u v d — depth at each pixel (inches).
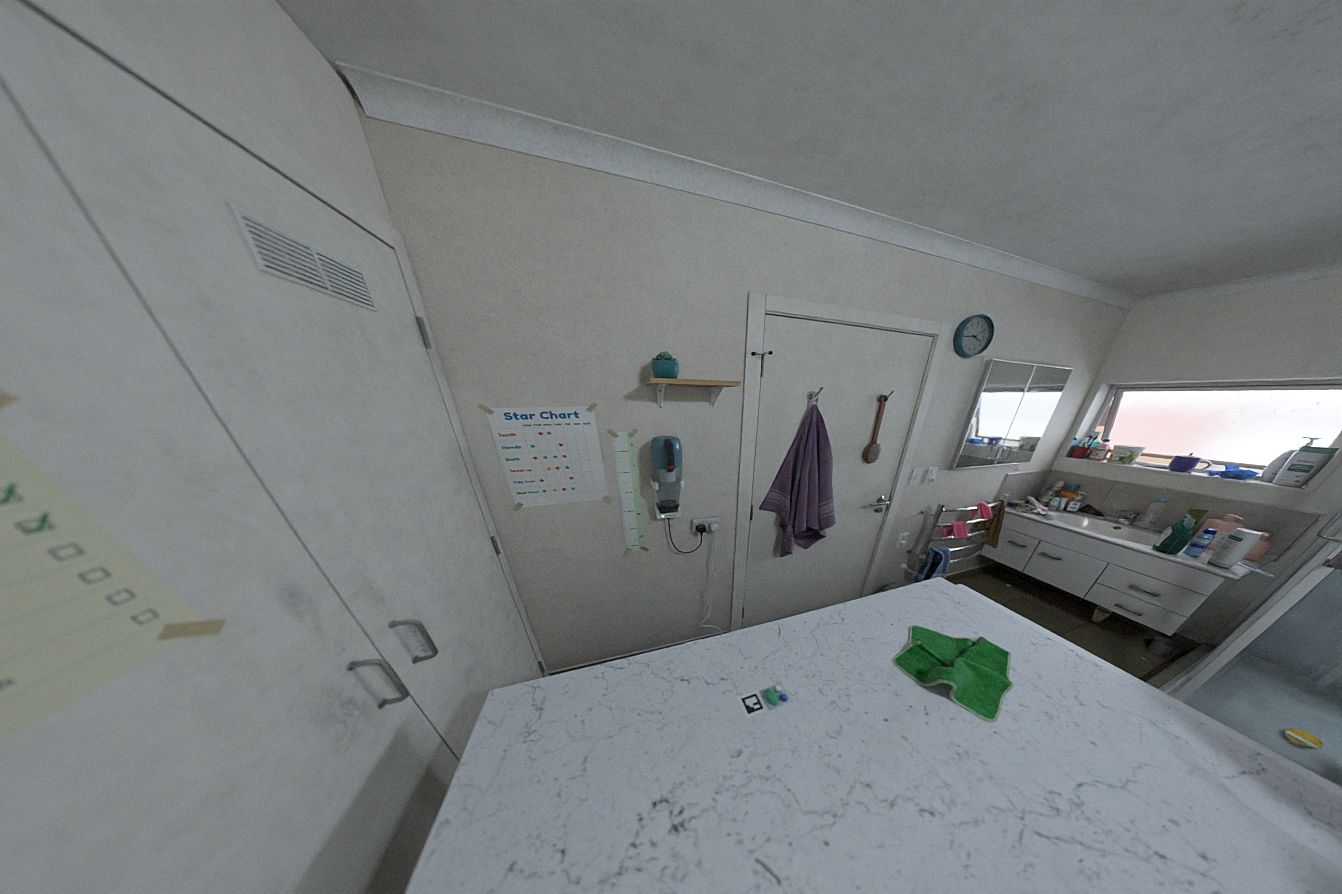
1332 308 44.29
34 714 7.90
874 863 13.62
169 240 11.57
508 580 40.02
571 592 45.94
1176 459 59.49
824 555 62.08
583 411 36.32
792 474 50.15
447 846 13.85
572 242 29.61
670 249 32.51
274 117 16.19
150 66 11.27
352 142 21.49
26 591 8.03
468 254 27.52
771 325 39.64
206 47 13.40
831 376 45.69
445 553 27.49
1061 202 32.91
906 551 71.34
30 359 8.47
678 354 37.25
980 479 69.55
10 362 8.17
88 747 8.63
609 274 31.68
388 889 17.20
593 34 18.42
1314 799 15.84
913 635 27.88
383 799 17.81
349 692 16.78
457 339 29.77
